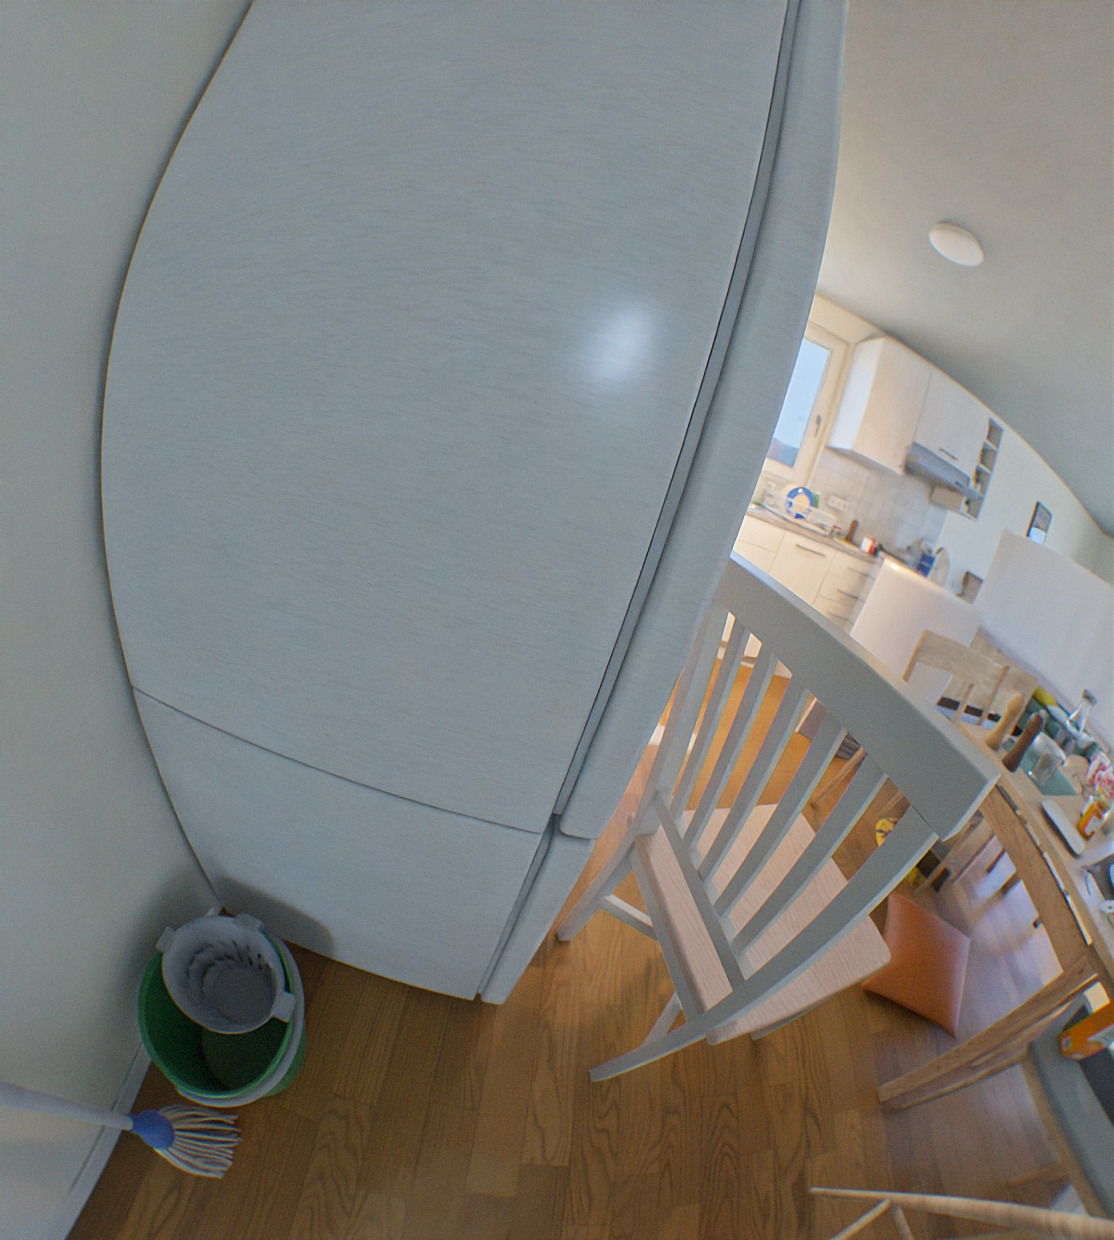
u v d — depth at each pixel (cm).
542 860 51.2
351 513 33.4
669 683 37.8
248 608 38.1
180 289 24.6
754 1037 75.0
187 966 46.3
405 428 30.4
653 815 74.9
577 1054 70.6
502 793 44.9
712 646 58.6
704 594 34.1
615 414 29.0
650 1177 41.4
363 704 41.5
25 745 27.1
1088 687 110.7
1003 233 54.4
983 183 40.0
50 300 15.4
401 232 23.8
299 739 44.7
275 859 57.3
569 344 27.2
